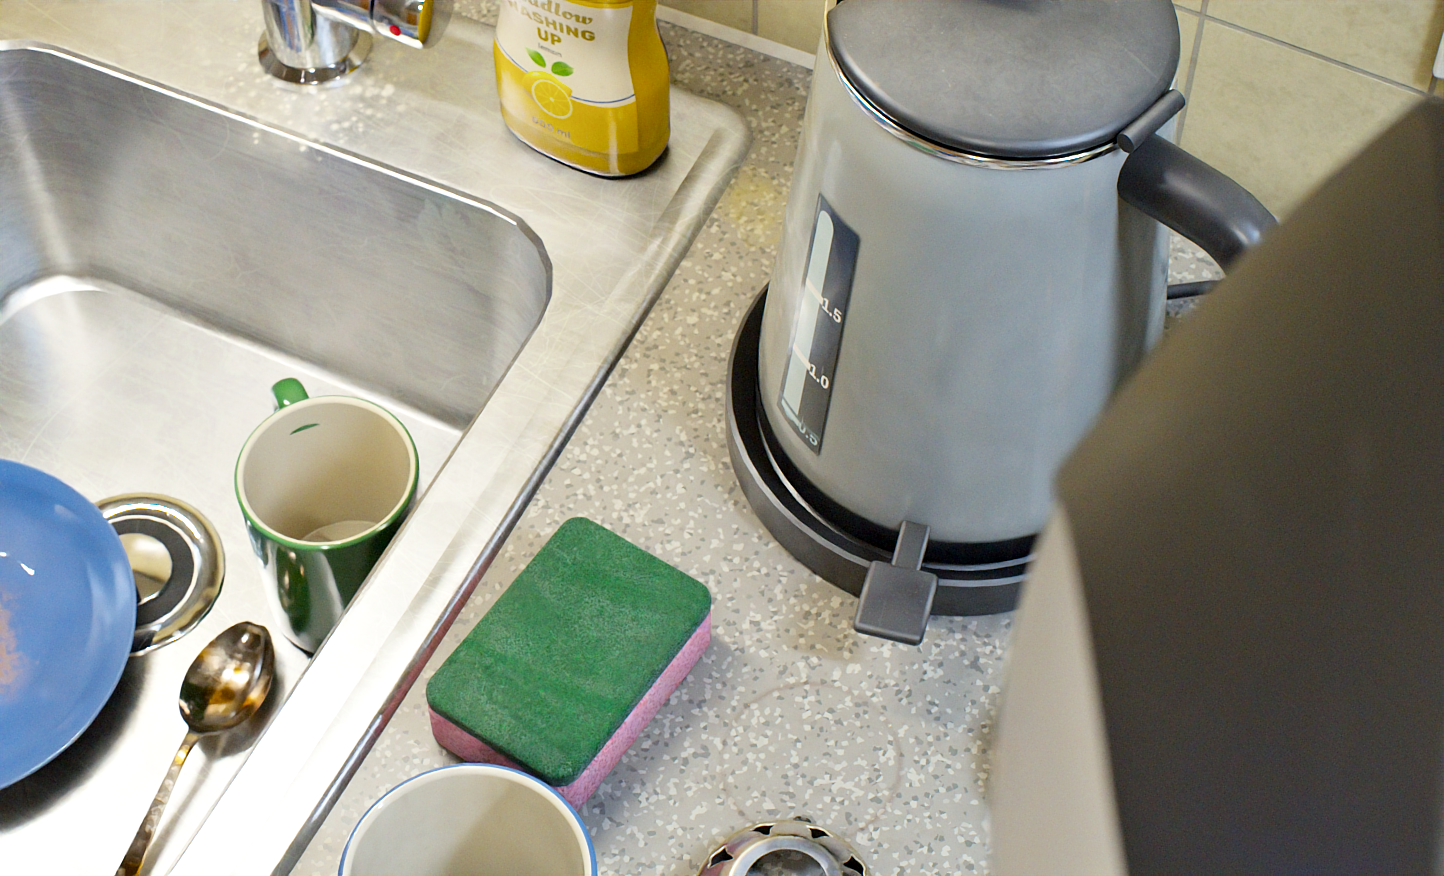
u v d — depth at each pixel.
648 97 0.946
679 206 0.964
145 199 1.116
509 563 0.866
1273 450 0.111
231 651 1.024
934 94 0.692
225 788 0.819
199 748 1.001
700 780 0.797
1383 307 0.109
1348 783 0.097
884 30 0.711
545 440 0.895
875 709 0.805
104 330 1.162
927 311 0.736
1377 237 0.115
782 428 0.837
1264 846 0.101
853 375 0.778
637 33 0.922
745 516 0.866
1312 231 0.123
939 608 0.821
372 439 1.007
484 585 0.861
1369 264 0.113
